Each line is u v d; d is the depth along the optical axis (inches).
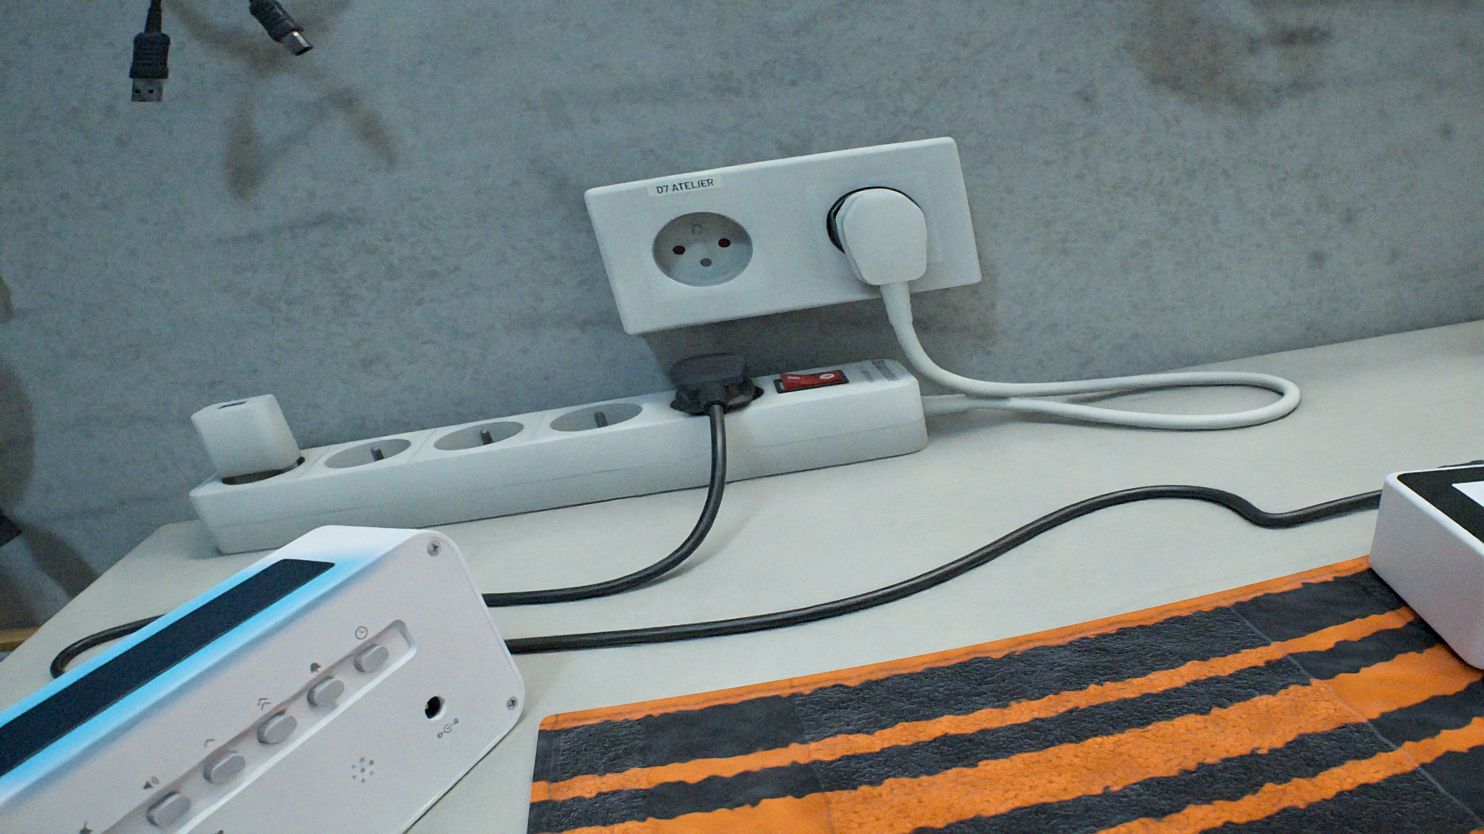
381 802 7.86
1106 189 16.89
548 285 17.22
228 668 6.65
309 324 17.28
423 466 15.62
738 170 15.02
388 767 8.01
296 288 16.97
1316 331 18.29
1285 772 6.80
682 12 15.24
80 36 14.59
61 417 17.78
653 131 16.12
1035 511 12.99
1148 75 15.97
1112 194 16.93
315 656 7.43
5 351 17.09
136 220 16.19
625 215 15.23
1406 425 13.44
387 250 16.77
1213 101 16.20
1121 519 12.27
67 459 18.19
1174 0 15.35
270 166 15.96
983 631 10.20
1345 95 16.16
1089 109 16.23
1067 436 15.60
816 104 16.04
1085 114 16.27
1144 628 9.40
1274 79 16.02
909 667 9.52
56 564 19.27
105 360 17.32
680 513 15.06
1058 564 11.39
